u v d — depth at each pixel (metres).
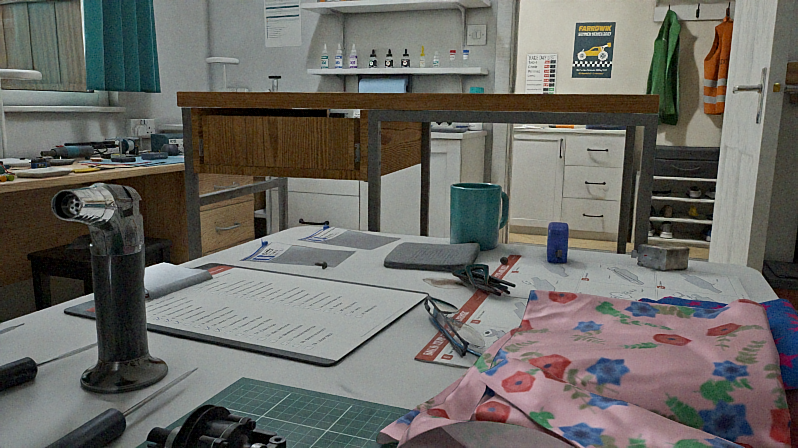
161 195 2.466
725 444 0.327
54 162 2.143
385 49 2.967
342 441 0.398
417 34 2.900
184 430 0.272
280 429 0.412
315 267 0.842
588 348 0.454
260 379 0.494
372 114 1.325
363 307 0.665
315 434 0.406
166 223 2.480
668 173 4.479
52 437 0.404
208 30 3.299
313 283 0.754
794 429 0.378
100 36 2.467
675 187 4.788
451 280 0.787
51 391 0.468
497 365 0.441
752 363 0.410
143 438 0.404
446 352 0.549
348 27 3.016
